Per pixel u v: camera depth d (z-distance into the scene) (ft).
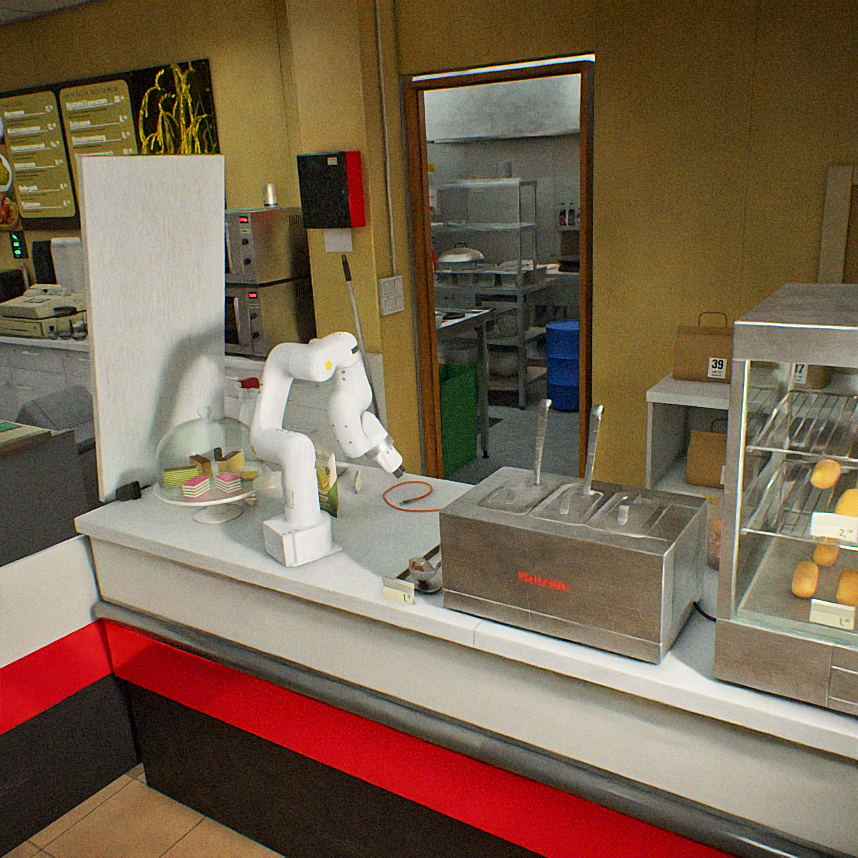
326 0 11.695
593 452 5.200
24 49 16.864
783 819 4.412
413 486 7.399
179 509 7.156
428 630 5.243
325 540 6.122
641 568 4.419
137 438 7.464
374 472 7.798
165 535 6.639
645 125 10.818
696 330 10.429
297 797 6.824
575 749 5.030
